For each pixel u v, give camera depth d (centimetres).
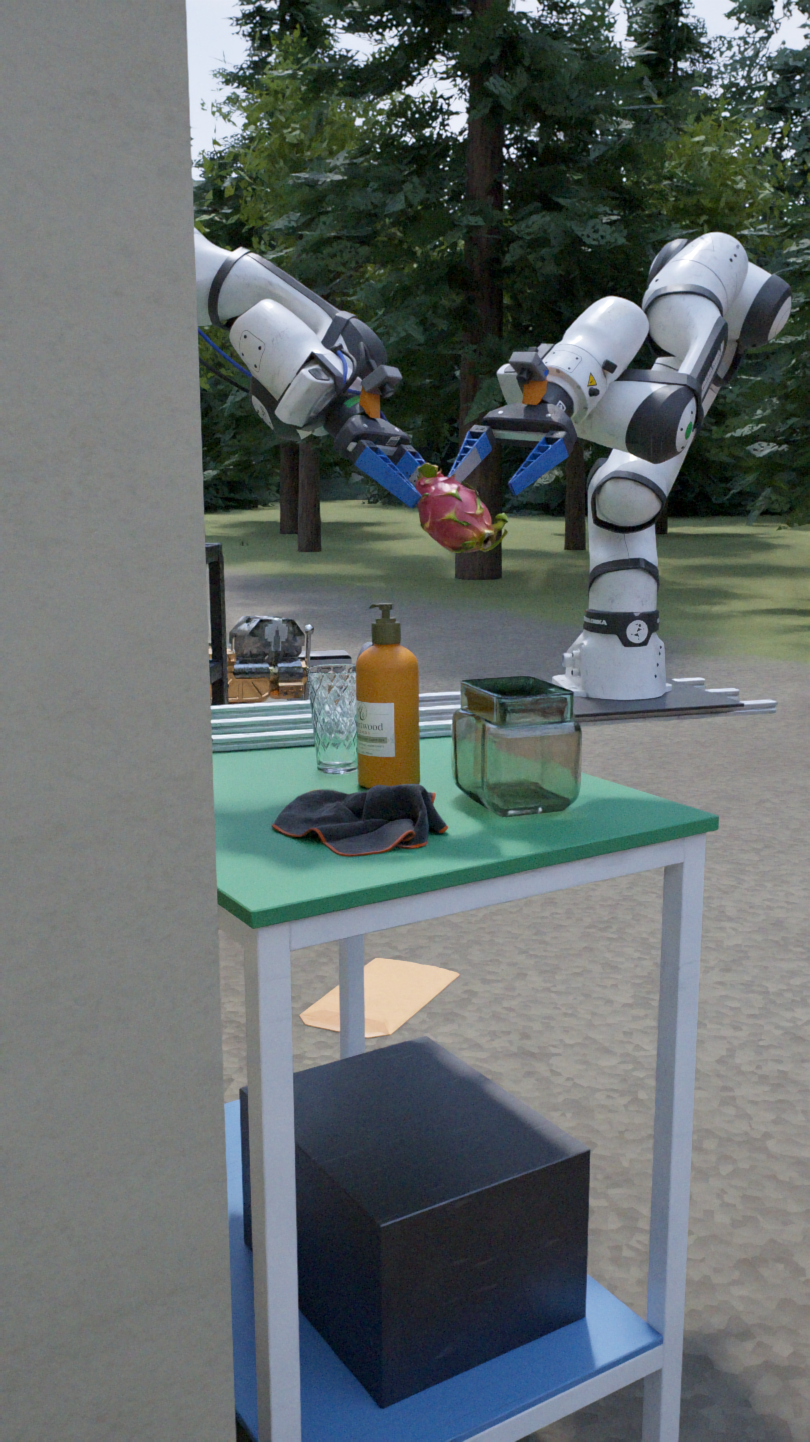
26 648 76.9
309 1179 157.7
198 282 164.9
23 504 75.4
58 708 78.5
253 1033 122.2
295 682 645.4
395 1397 148.3
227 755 179.1
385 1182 151.4
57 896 80.5
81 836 80.7
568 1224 158.7
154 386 78.4
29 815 78.7
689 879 148.4
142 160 75.7
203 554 81.9
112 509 78.3
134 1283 88.2
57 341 74.8
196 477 80.8
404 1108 168.7
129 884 83.0
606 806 151.9
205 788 84.8
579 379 153.1
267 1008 120.8
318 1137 161.5
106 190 74.9
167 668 81.9
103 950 82.8
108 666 79.8
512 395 161.1
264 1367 129.2
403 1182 151.4
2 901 78.7
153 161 76.0
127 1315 88.4
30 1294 84.2
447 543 145.9
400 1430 144.4
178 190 77.1
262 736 182.6
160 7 74.8
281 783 163.4
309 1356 156.4
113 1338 88.1
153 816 83.1
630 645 204.3
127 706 80.9
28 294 73.5
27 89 71.6
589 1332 160.6
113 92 74.2
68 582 77.6
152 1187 87.7
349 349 161.3
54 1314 85.4
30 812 78.7
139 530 79.4
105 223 75.2
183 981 86.3
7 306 73.0
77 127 73.4
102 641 79.3
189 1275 90.5
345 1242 150.9
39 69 71.8
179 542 80.9
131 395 77.7
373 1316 146.7
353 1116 166.7
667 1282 158.5
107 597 79.0
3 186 71.8
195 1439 93.2
